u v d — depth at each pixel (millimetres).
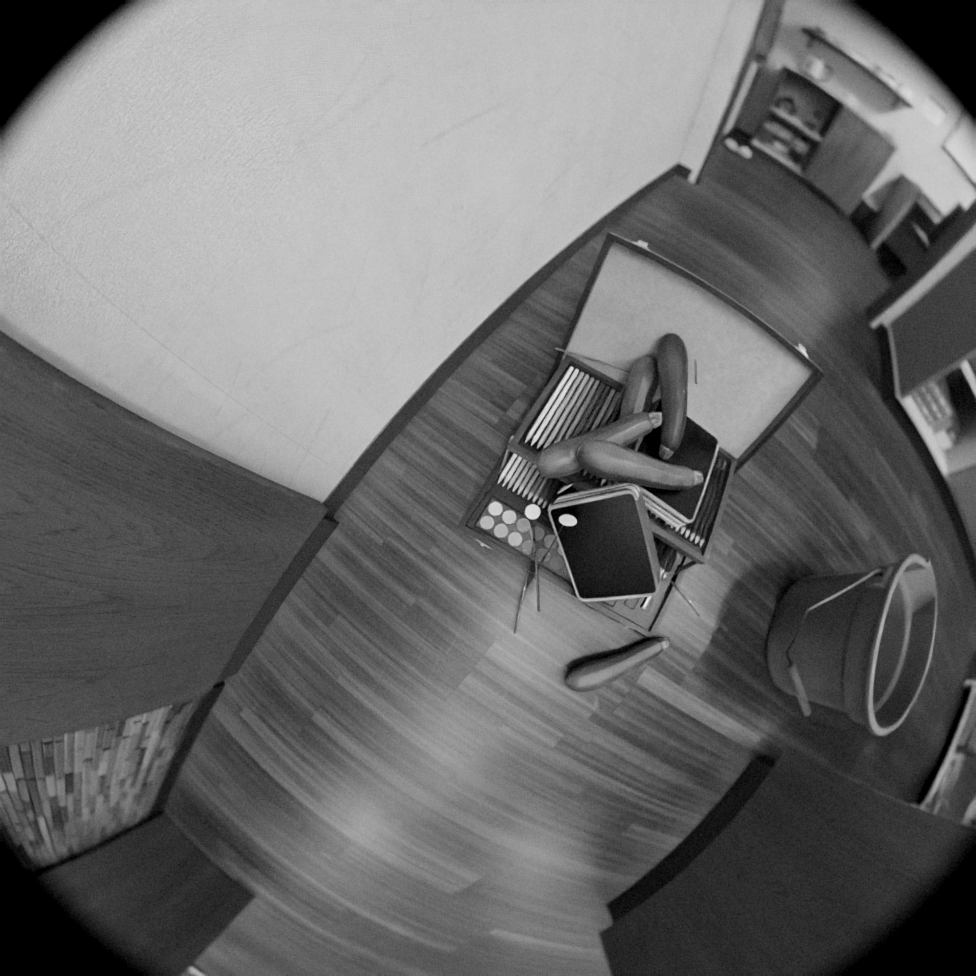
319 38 75
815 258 843
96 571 169
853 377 691
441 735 515
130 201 80
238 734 498
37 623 99
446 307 506
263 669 539
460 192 336
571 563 514
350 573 588
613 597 499
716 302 399
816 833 180
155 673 287
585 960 285
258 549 412
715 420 522
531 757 502
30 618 91
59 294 71
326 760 495
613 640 552
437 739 513
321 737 508
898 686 261
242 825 424
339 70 113
